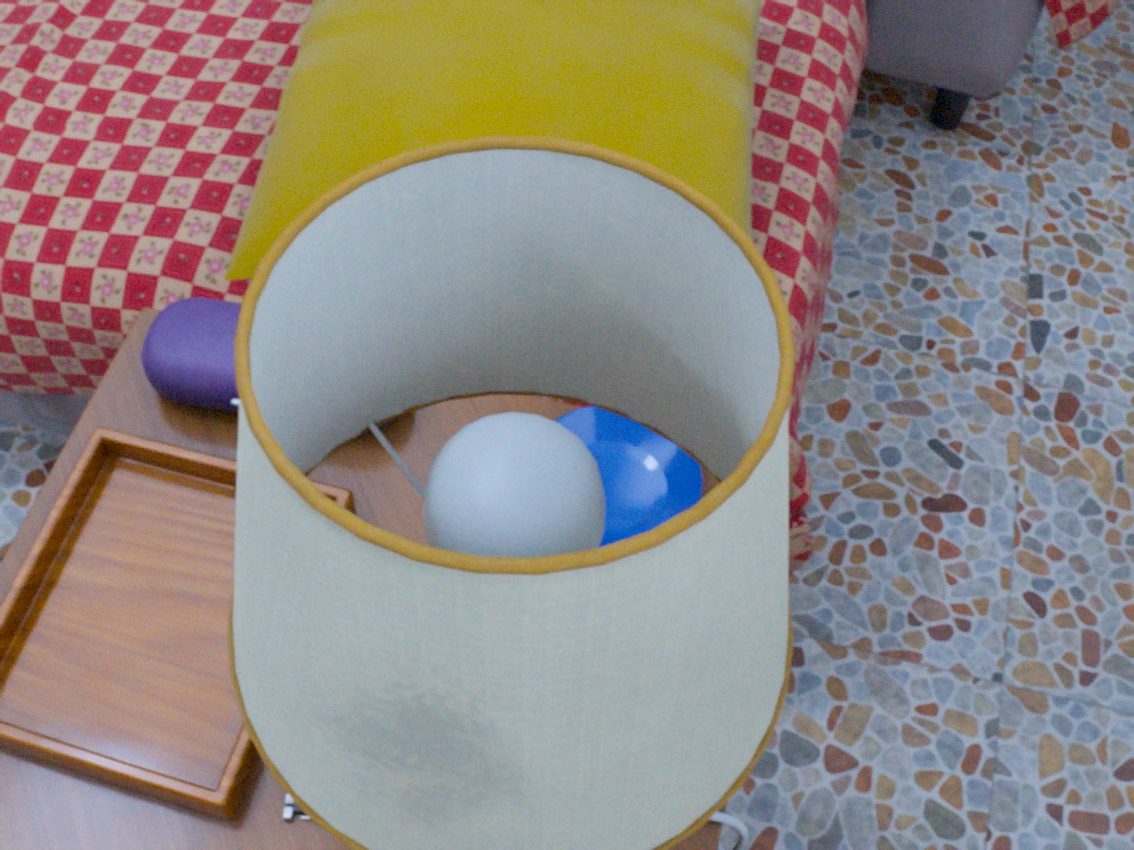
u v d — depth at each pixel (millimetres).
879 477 1387
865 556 1331
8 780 612
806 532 1019
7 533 1314
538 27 941
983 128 1718
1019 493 1381
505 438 390
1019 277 1562
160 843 598
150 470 712
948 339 1500
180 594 670
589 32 942
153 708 633
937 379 1466
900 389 1455
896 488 1379
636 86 924
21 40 1114
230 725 630
